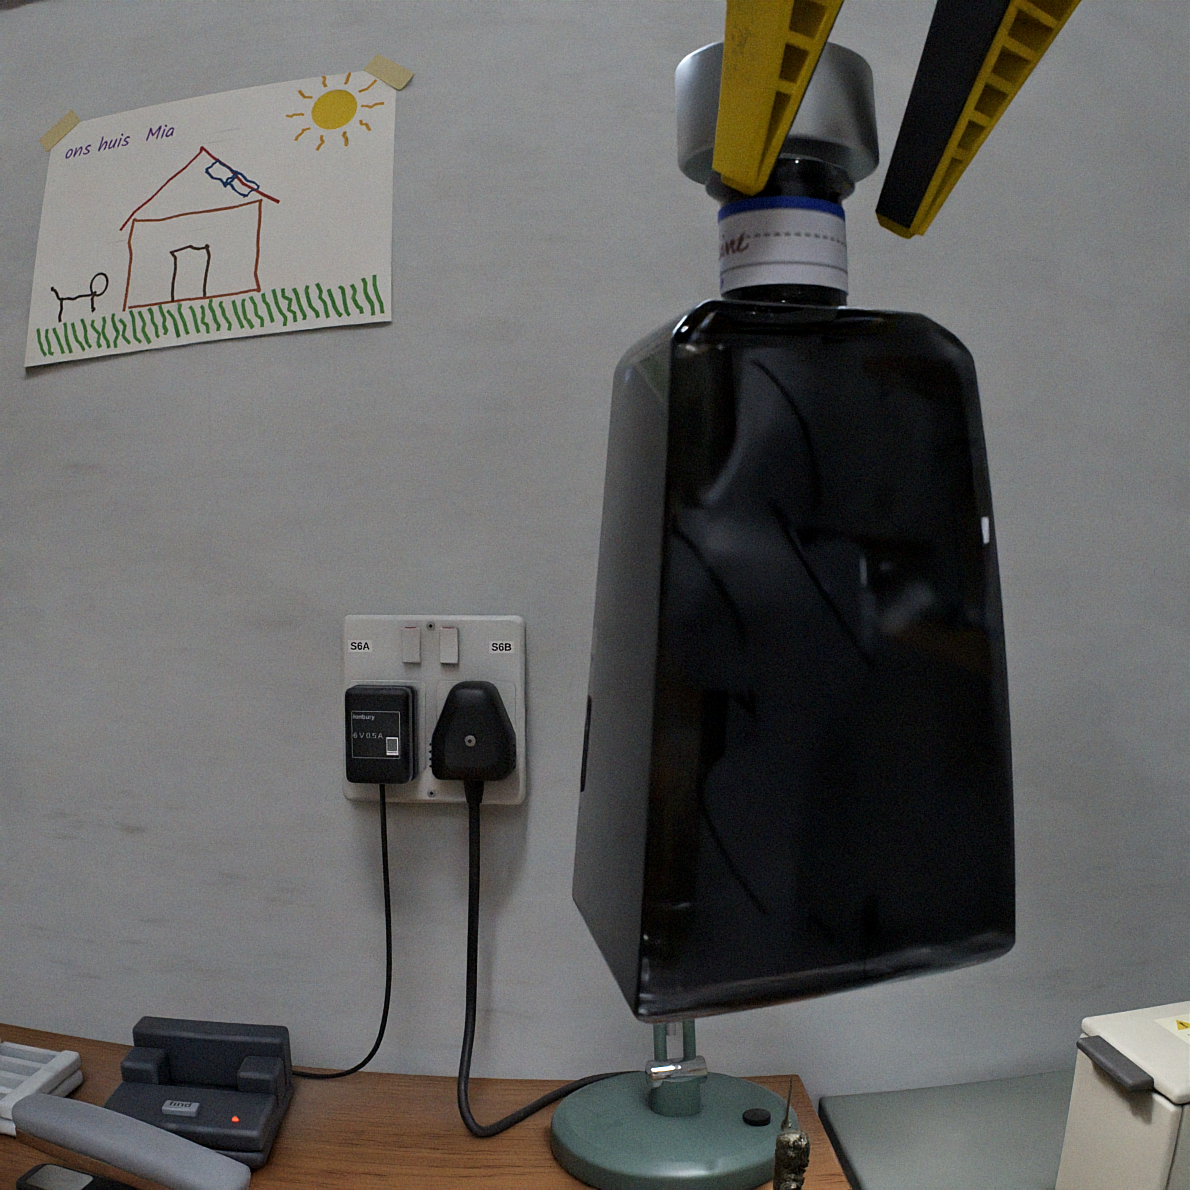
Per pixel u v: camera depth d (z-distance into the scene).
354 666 0.656
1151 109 0.708
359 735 0.620
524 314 0.696
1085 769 0.699
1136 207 0.706
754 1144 0.528
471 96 0.698
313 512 0.692
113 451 0.689
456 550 0.693
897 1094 0.670
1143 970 0.697
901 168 0.185
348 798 0.656
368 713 0.620
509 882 0.690
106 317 0.688
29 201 0.691
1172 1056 0.381
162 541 0.689
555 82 0.699
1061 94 0.707
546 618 0.693
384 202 0.692
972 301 0.702
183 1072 0.583
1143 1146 0.364
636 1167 0.509
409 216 0.696
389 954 0.633
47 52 0.693
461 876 0.690
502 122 0.698
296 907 0.687
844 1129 0.621
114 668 0.687
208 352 0.692
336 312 0.691
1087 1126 0.419
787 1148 0.410
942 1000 0.694
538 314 0.696
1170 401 0.704
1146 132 0.708
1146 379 0.704
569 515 0.695
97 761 0.686
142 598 0.688
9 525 0.687
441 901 0.689
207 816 0.687
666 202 0.699
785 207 0.179
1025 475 0.701
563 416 0.696
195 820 0.687
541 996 0.689
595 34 0.700
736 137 0.162
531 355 0.696
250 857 0.687
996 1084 0.669
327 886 0.688
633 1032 0.690
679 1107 0.560
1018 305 0.703
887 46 0.704
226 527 0.690
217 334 0.690
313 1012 0.686
